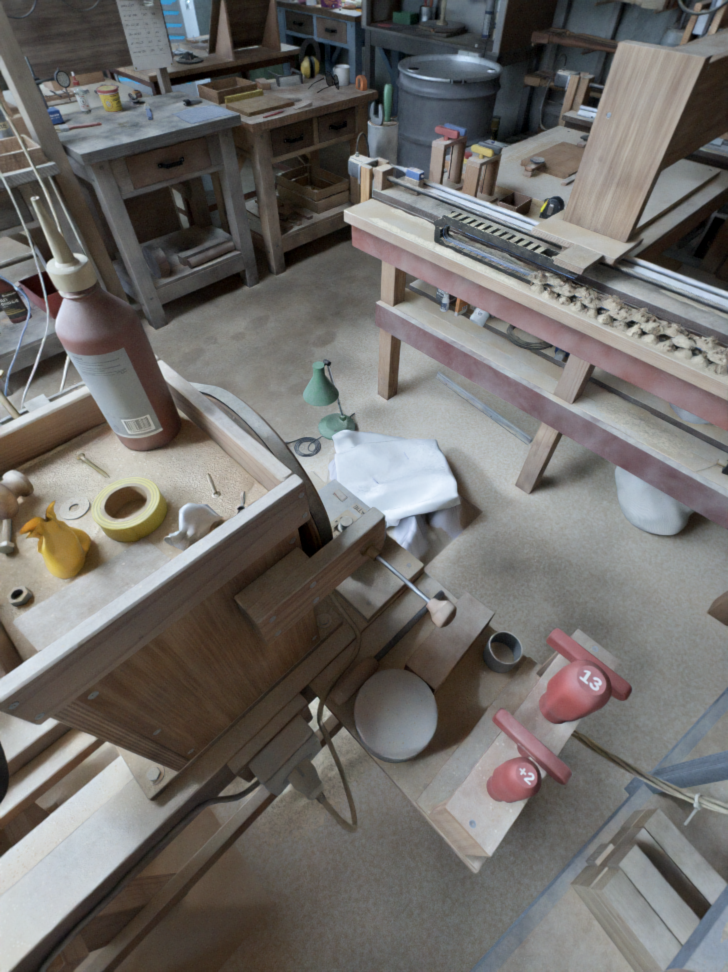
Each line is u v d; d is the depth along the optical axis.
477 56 3.196
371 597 0.707
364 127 2.832
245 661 0.520
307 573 0.434
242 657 0.508
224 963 1.099
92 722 0.374
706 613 1.641
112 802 0.562
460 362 1.761
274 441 0.429
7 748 0.595
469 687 0.647
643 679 1.502
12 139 1.891
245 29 2.773
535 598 1.667
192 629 0.402
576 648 0.499
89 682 0.327
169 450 0.446
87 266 0.331
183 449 0.447
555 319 1.216
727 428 1.101
